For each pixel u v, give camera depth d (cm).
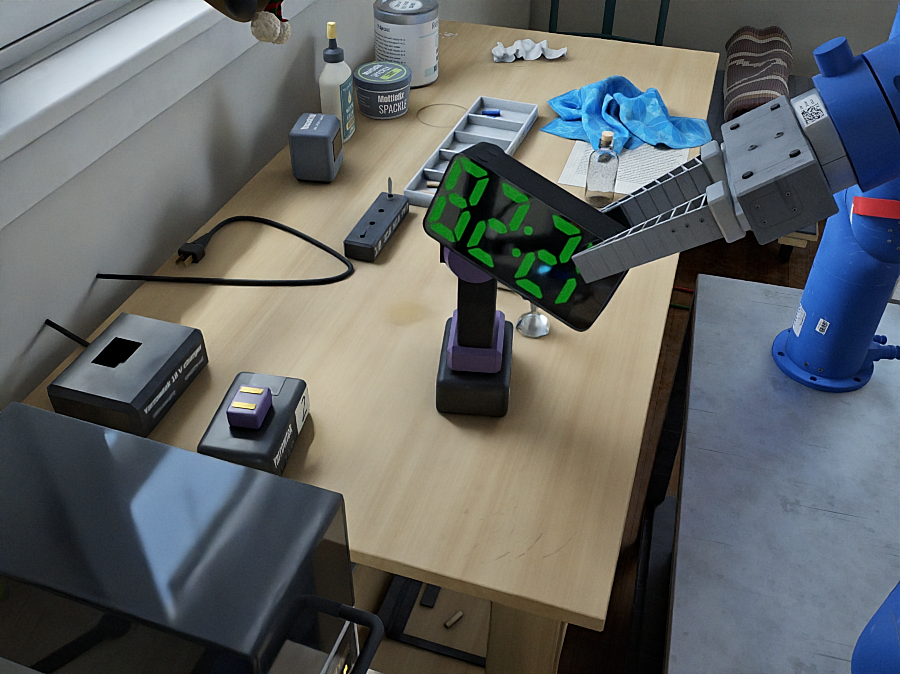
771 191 46.9
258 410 75.6
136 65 93.4
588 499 76.1
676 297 227.7
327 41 148.2
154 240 111.0
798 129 50.1
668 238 52.1
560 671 144.5
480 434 82.2
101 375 80.8
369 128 133.5
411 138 131.0
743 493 94.1
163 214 111.8
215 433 75.9
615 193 118.5
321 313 96.7
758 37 256.7
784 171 46.4
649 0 283.9
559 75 150.7
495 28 168.8
